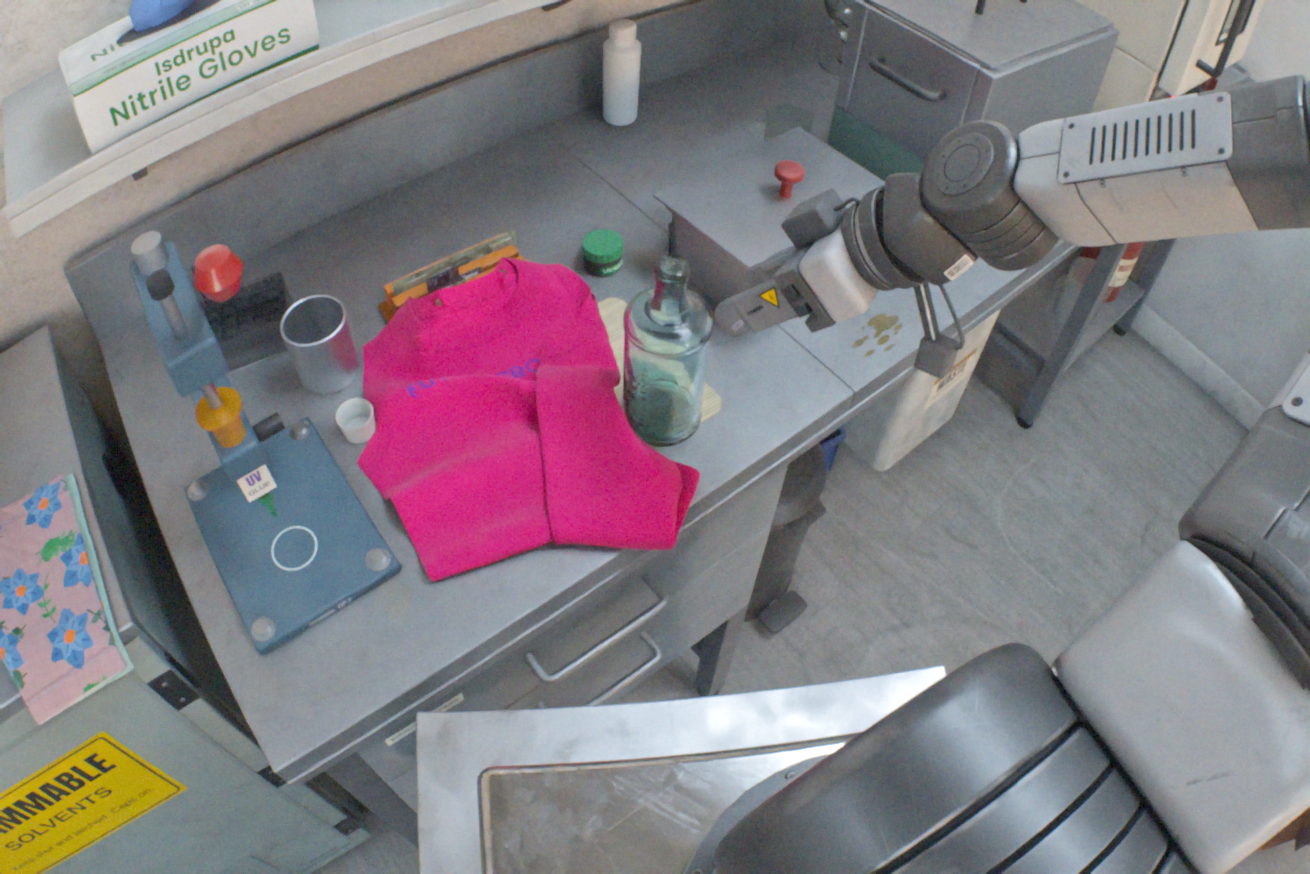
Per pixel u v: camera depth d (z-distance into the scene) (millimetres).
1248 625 177
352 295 910
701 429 824
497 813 347
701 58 1250
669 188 898
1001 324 1930
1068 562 1738
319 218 985
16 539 603
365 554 698
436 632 674
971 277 992
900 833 177
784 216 880
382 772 730
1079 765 185
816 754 374
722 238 851
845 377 877
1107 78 1188
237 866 976
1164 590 194
